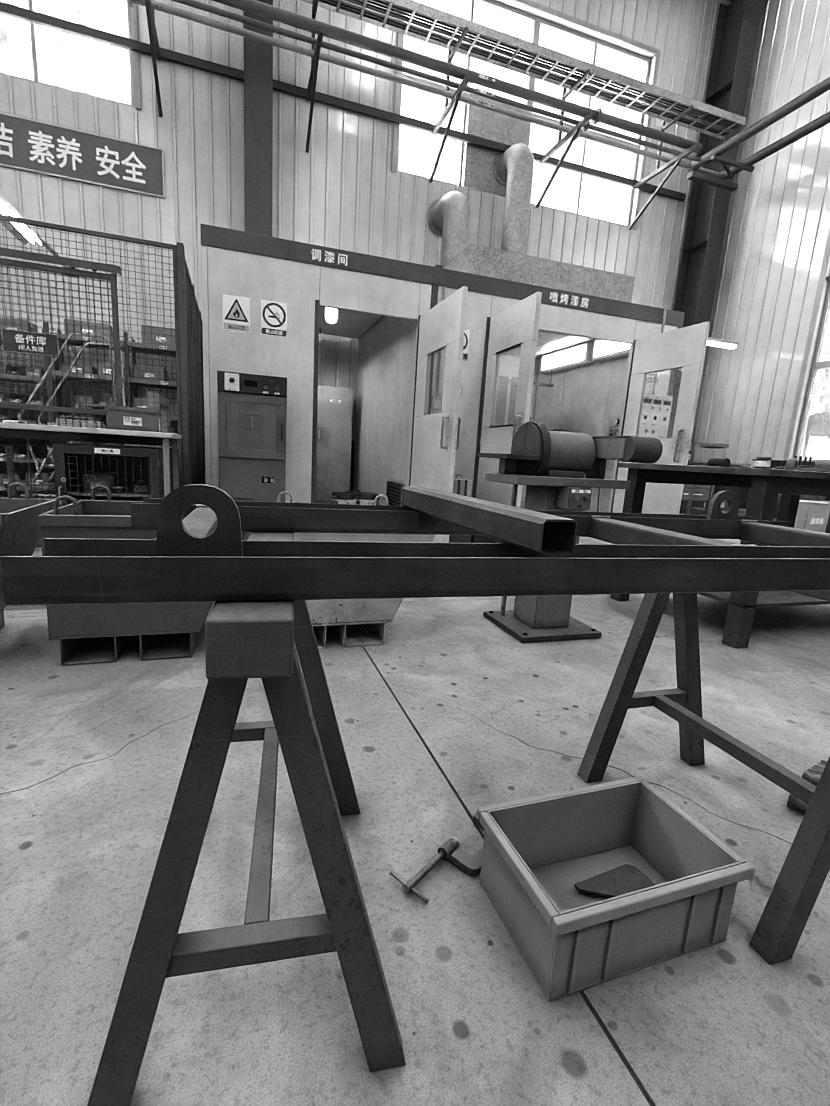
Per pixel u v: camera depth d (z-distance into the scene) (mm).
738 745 1134
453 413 4171
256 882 704
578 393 7617
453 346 4163
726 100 8758
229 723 551
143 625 1907
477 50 6983
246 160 6575
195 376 5373
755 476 2344
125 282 6913
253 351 4569
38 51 6285
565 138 7645
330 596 541
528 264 5503
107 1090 609
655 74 8611
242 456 4219
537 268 5544
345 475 7789
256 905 669
